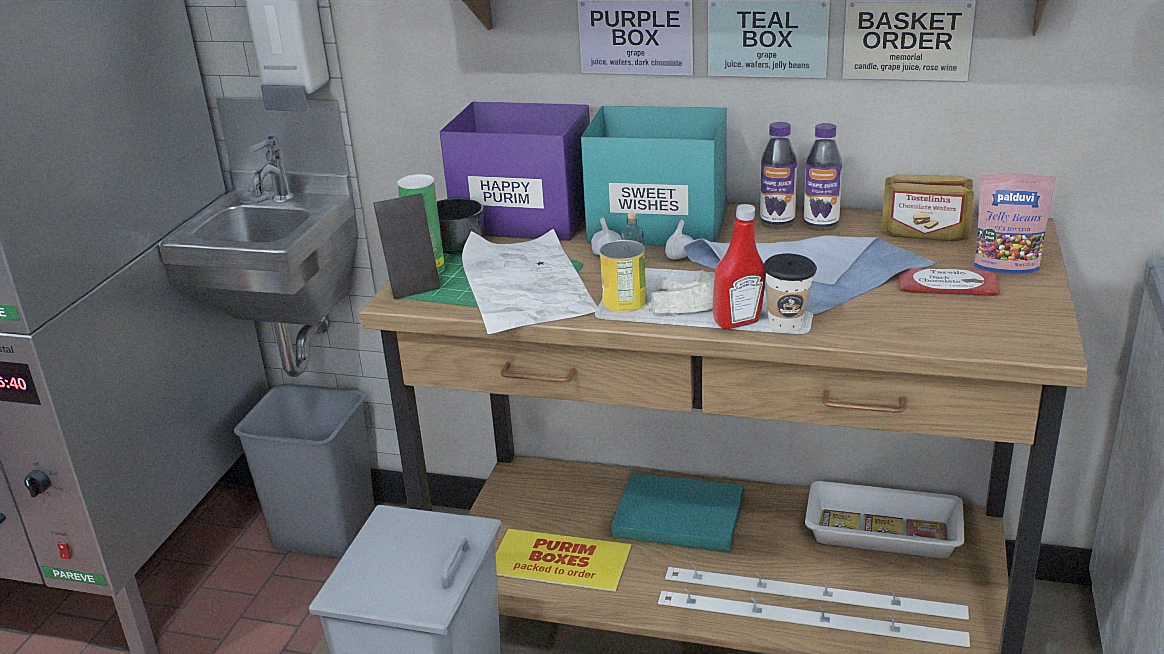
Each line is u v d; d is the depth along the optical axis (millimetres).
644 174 2139
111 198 2273
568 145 2181
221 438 2723
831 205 2197
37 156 2068
